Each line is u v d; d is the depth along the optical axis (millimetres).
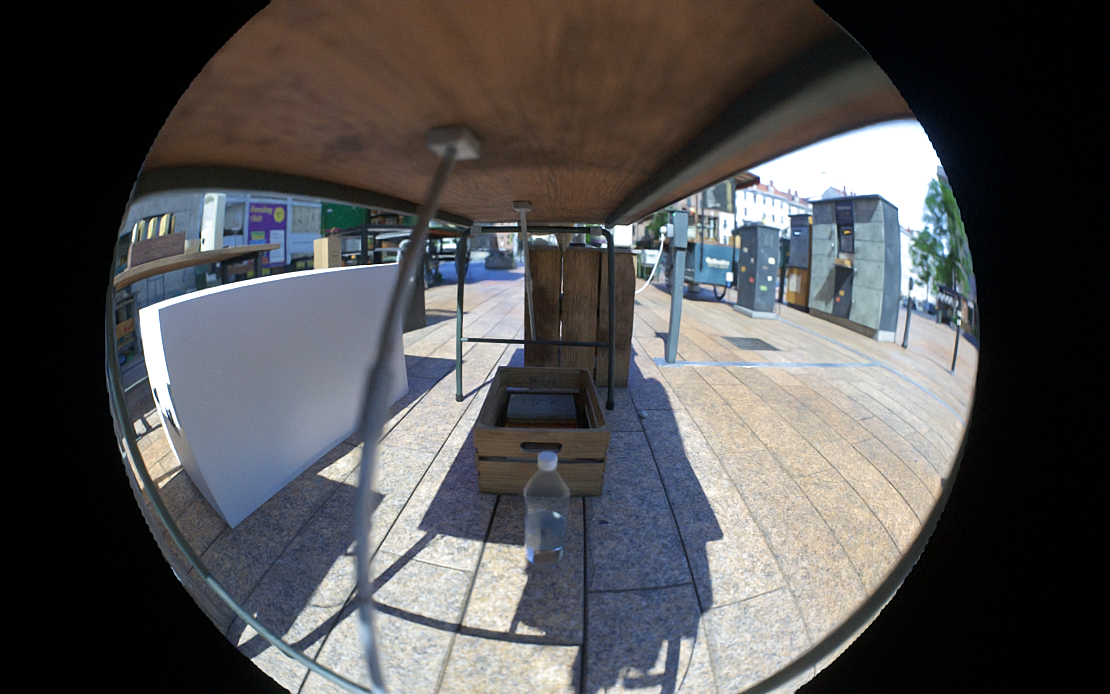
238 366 543
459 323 1232
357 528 162
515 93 209
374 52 119
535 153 380
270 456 627
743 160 299
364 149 299
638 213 899
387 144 298
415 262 241
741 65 118
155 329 310
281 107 142
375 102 191
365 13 76
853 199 2592
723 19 78
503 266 12642
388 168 398
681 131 259
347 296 956
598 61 154
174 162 99
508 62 159
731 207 3996
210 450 424
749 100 148
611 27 113
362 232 1913
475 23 110
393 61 136
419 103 210
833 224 3209
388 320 217
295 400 744
